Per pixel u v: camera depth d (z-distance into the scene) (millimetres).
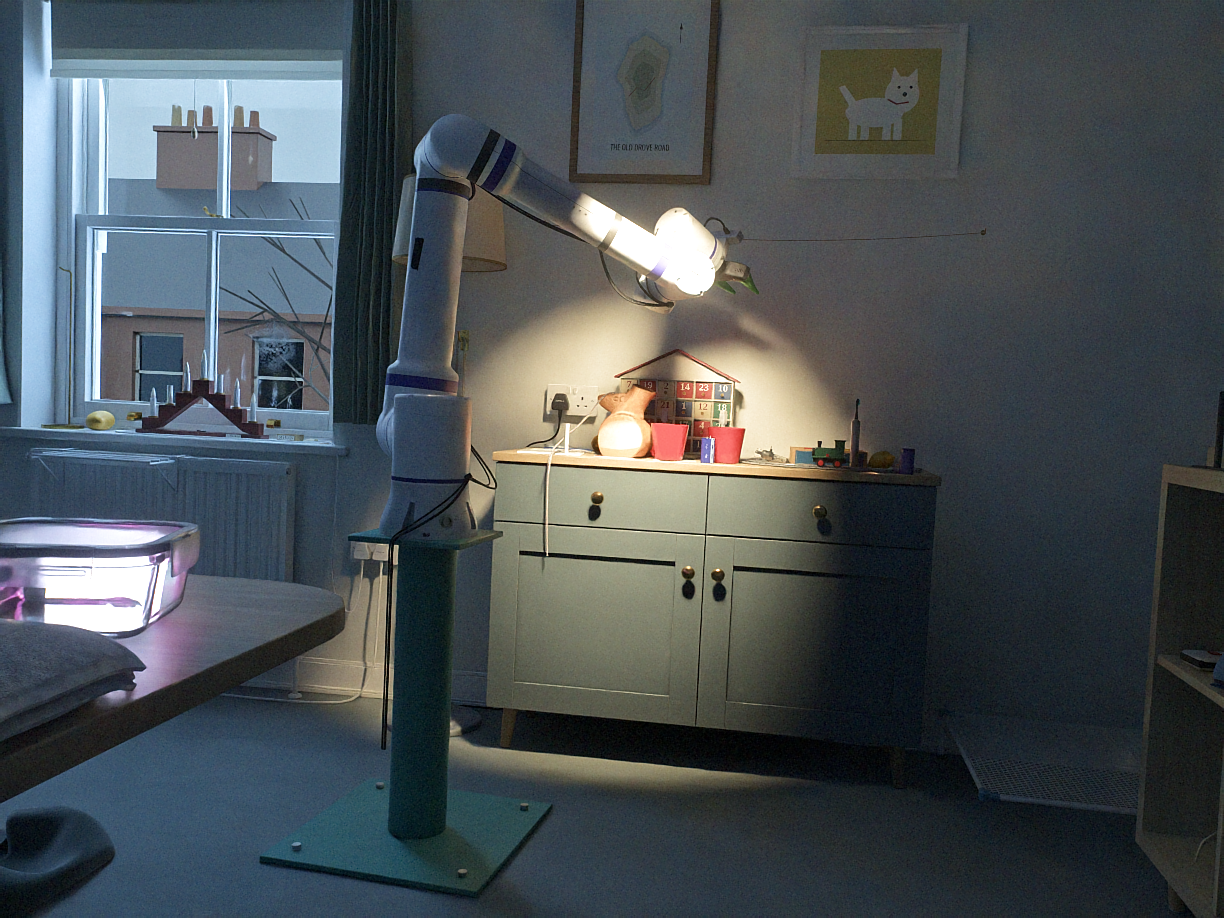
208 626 805
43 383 3448
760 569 2610
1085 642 2878
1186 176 2778
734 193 2966
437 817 2194
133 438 3269
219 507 3173
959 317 2886
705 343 3001
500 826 2256
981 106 2849
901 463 2557
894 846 2285
